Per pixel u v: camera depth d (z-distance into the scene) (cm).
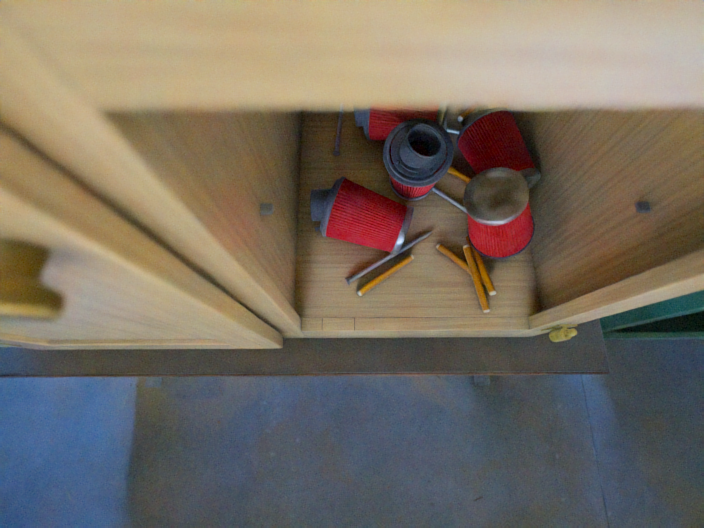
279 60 8.7
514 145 51.3
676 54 8.6
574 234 44.7
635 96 9.9
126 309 28.9
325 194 50.7
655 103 10.1
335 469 91.1
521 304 52.8
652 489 89.9
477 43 8.3
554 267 49.1
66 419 94.5
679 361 98.9
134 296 21.8
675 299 61.5
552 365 57.9
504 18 7.8
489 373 58.1
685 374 97.9
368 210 48.8
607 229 38.9
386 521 87.8
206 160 20.9
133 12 7.6
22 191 11.0
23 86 9.4
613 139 38.0
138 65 8.8
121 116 11.6
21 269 13.5
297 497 89.3
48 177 11.9
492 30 8.0
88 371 57.6
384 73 9.1
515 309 52.6
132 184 14.0
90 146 11.8
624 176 36.5
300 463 91.5
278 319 42.5
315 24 7.9
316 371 57.6
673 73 9.2
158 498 89.2
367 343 58.9
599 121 40.1
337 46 8.4
